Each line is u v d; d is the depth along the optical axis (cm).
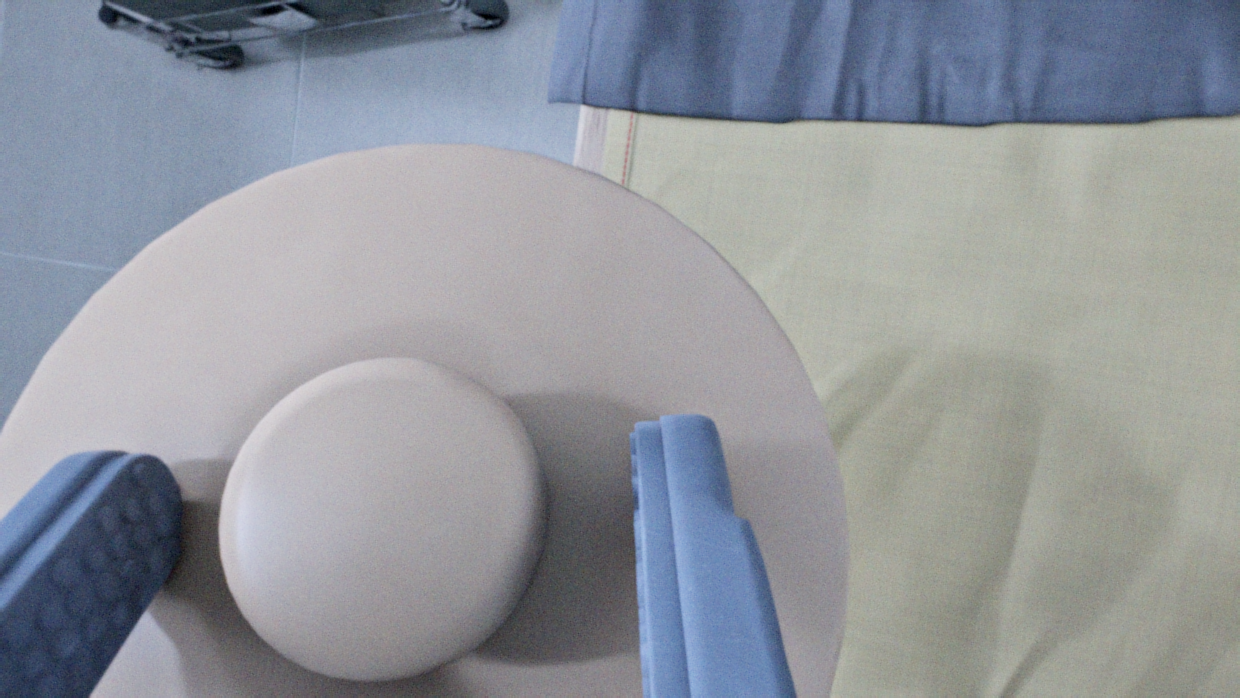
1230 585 28.4
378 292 12.6
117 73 144.9
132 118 144.6
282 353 12.2
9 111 150.2
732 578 7.9
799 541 12.4
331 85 135.9
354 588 9.0
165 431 11.9
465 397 9.7
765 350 13.3
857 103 30.3
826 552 12.5
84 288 148.1
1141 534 29.0
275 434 9.5
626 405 12.4
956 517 30.3
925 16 29.7
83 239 147.8
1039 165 29.3
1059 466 29.5
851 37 30.2
